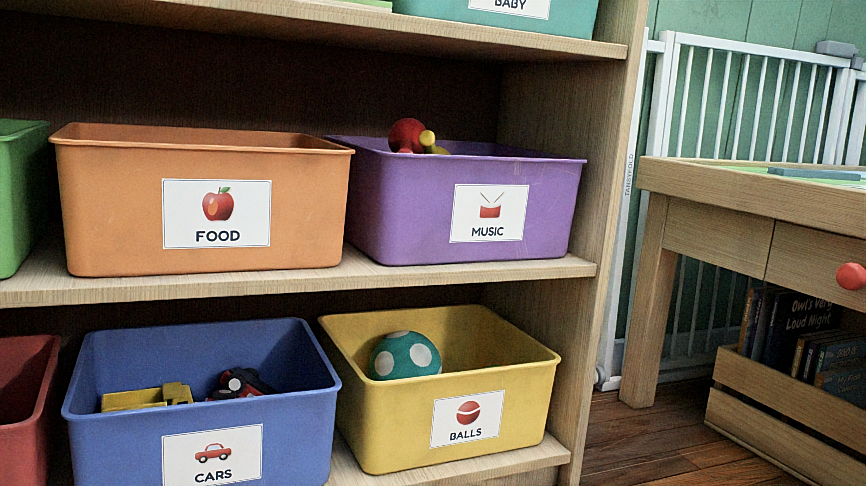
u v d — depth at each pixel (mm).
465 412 864
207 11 628
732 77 1332
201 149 644
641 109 1255
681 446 1111
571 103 912
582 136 890
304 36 828
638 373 1221
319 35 797
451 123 1070
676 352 1443
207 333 947
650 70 1241
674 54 1218
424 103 1041
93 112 851
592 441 1105
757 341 1137
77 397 732
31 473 664
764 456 1089
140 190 631
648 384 1233
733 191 989
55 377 832
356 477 829
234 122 927
